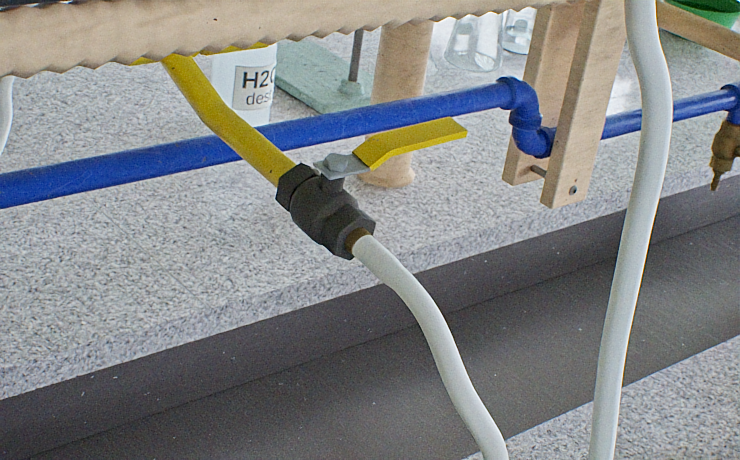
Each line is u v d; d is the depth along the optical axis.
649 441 0.973
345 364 1.184
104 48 0.352
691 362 1.088
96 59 0.354
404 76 1.269
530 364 1.230
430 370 1.196
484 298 1.325
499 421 1.136
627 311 0.527
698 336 1.327
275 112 1.464
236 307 1.078
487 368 1.213
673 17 0.997
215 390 1.110
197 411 1.086
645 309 1.364
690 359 1.093
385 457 1.065
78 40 0.346
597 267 1.437
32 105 1.384
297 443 1.066
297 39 0.407
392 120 0.881
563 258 1.392
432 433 1.105
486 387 1.183
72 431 1.018
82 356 0.987
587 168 1.035
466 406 0.558
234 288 1.092
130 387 1.038
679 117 1.136
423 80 1.287
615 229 1.437
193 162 0.777
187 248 1.144
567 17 1.001
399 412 1.127
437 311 0.576
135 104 1.427
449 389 0.562
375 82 1.291
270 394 1.124
